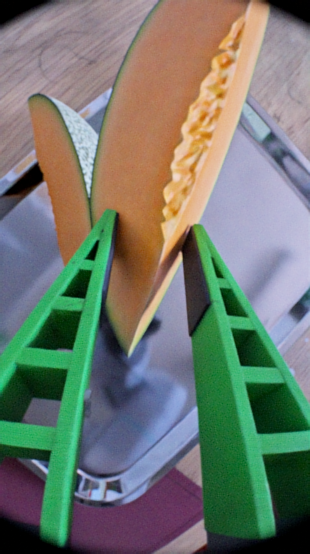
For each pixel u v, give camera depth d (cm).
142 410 20.5
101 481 19.8
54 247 19.6
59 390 5.6
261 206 21.8
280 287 22.0
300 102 22.3
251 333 6.5
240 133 21.5
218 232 21.3
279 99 22.1
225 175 21.3
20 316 19.3
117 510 20.4
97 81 20.2
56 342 6.7
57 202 17.0
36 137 17.2
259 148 21.8
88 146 14.7
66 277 6.3
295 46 22.3
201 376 6.7
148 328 20.5
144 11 20.5
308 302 21.3
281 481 5.3
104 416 20.1
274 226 21.9
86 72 20.1
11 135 19.5
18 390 5.0
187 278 9.0
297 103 22.3
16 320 19.2
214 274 7.6
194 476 21.5
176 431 20.5
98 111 18.5
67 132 14.0
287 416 5.2
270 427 5.7
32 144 19.7
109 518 20.3
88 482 19.4
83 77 20.0
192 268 8.6
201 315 7.2
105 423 20.1
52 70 19.7
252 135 21.6
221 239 21.3
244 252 21.5
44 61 19.6
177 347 20.8
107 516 20.3
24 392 5.4
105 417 20.1
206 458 5.5
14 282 19.2
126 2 20.3
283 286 22.0
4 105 19.3
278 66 22.1
